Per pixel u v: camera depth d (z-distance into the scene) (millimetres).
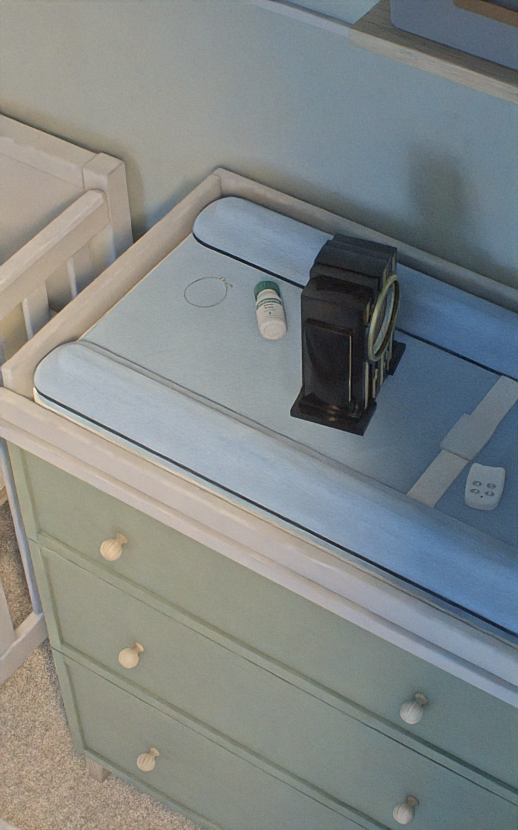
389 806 2122
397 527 1789
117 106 2343
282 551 1847
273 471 1857
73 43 2310
